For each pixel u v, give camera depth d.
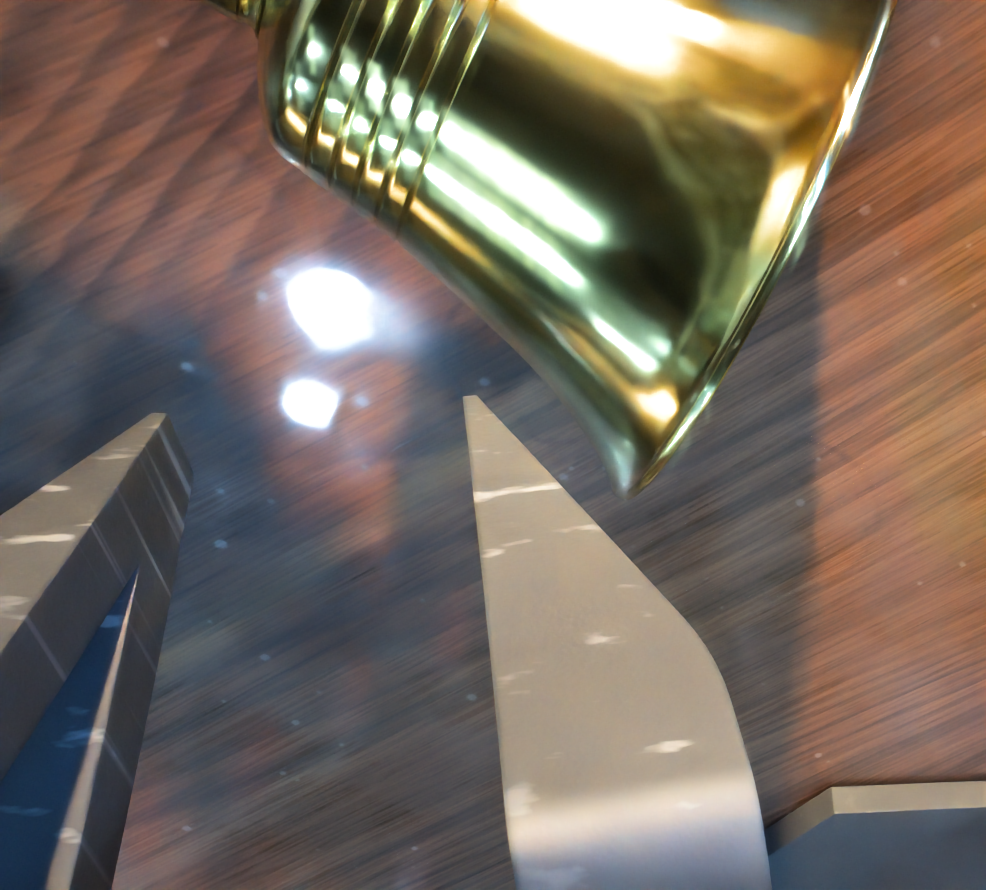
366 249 0.298
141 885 0.413
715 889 0.125
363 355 0.313
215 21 0.267
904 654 0.392
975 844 0.433
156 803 0.393
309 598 0.354
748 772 0.126
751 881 0.125
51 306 0.299
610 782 0.125
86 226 0.289
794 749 0.412
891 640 0.388
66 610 0.153
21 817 0.157
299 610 0.356
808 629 0.382
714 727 0.131
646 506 0.349
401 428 0.326
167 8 0.265
